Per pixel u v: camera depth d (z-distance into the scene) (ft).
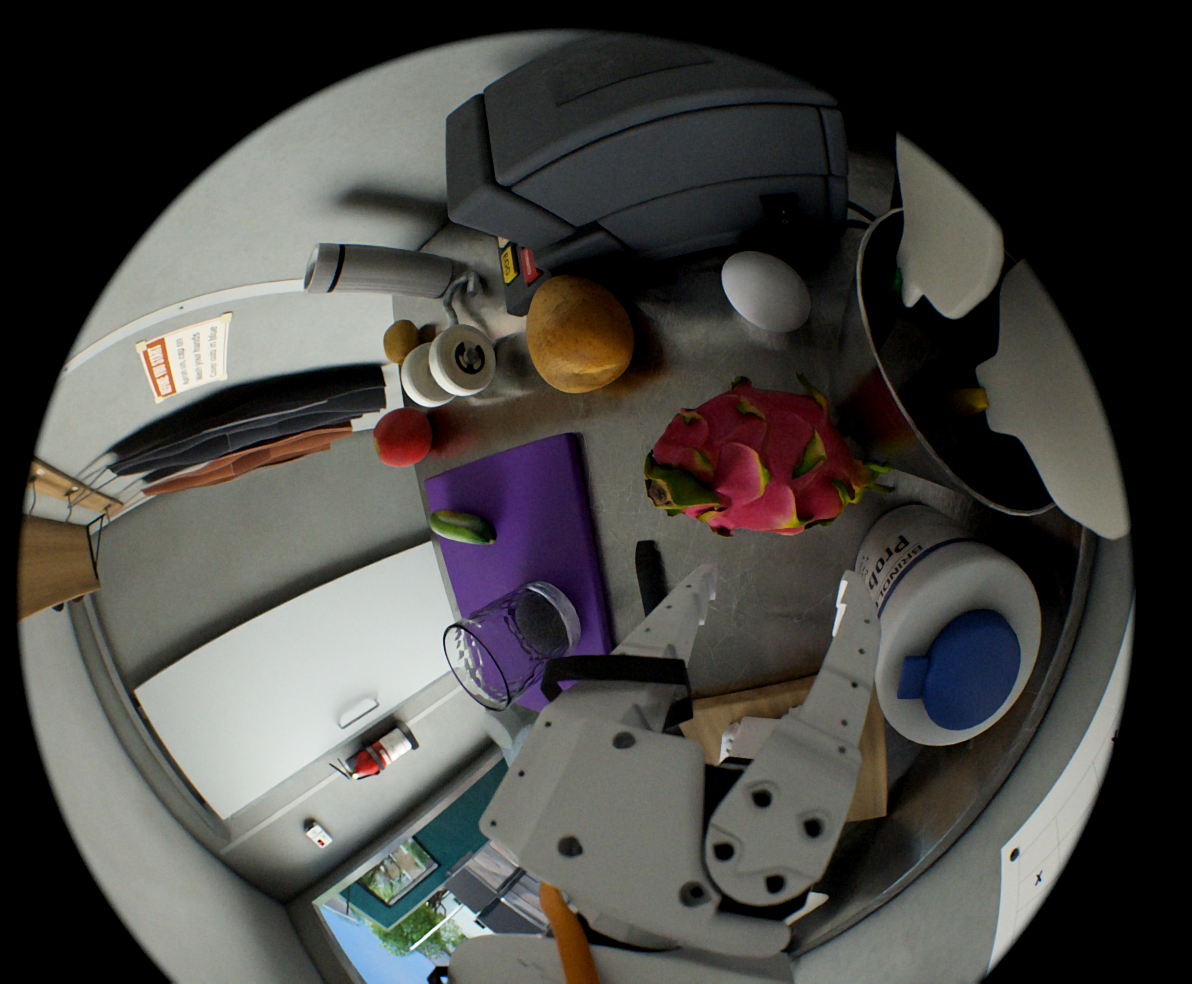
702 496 0.393
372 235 0.627
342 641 3.777
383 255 0.577
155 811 1.090
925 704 0.247
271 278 0.543
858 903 0.452
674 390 0.635
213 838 1.866
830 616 0.615
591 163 0.196
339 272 0.518
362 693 4.025
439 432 1.121
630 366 0.664
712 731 0.855
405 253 0.630
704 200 0.264
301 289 0.725
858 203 0.171
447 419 1.070
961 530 0.256
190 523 2.055
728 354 0.536
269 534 2.947
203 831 1.766
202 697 2.164
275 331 0.904
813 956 0.536
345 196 0.360
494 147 0.177
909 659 0.260
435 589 4.924
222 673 2.422
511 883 7.814
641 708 0.245
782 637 0.703
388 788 4.413
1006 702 0.173
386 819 4.328
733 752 0.582
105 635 1.021
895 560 0.341
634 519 0.822
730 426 0.377
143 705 1.415
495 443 0.986
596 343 0.513
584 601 0.967
